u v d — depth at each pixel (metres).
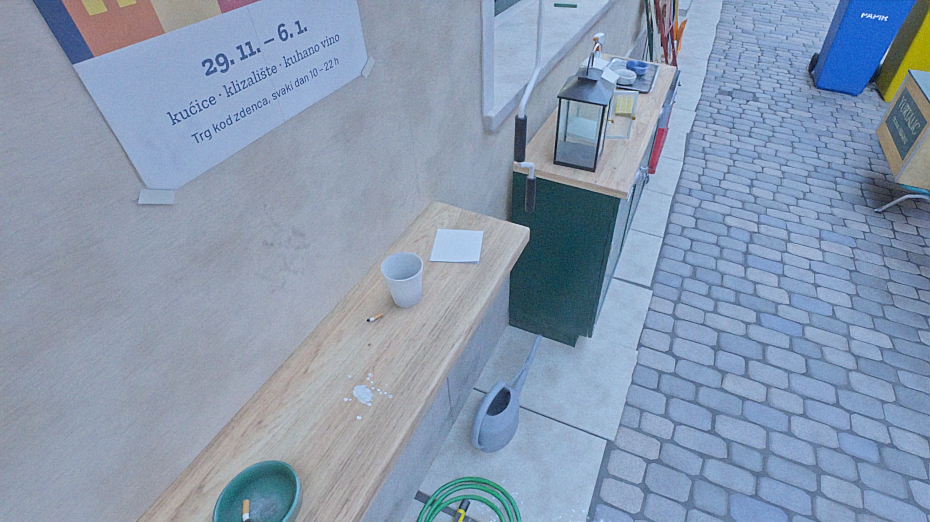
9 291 0.449
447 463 1.734
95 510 0.587
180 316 0.627
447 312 0.952
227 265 0.677
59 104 0.447
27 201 0.444
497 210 1.747
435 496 1.633
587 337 2.204
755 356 2.161
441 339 0.901
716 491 1.699
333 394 0.803
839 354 2.187
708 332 2.254
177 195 0.579
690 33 5.746
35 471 0.511
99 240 0.510
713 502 1.669
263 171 0.694
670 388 2.016
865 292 2.506
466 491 1.662
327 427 0.759
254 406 0.779
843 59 4.354
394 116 0.973
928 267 2.682
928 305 2.455
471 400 1.933
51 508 0.537
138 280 0.561
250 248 0.709
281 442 0.736
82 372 0.529
